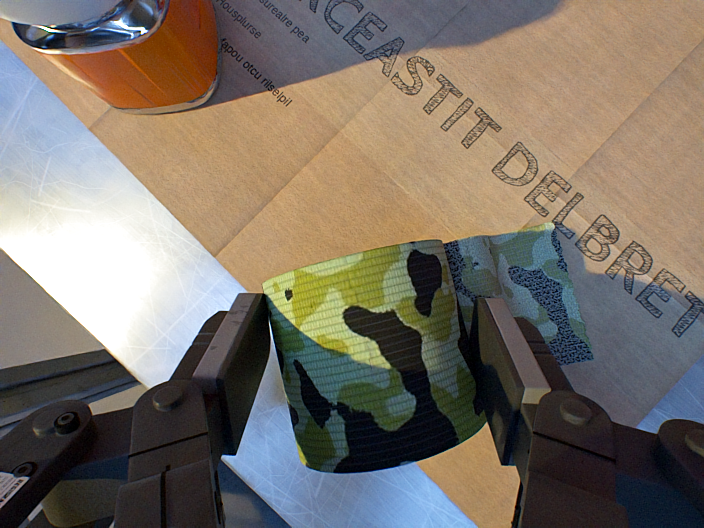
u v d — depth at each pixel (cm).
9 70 18.0
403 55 16.7
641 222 15.5
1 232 17.3
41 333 109.3
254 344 11.0
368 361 10.1
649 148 15.8
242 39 17.1
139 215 17.0
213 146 16.7
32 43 12.5
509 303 14.8
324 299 10.4
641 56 16.1
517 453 8.8
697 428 7.4
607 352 15.1
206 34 15.3
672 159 15.7
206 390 8.8
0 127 17.8
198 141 16.8
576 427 7.4
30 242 17.2
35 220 17.2
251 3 17.3
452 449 15.0
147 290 16.7
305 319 10.6
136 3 12.1
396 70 16.6
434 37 16.7
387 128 16.4
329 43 16.9
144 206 17.0
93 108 17.2
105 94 15.2
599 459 6.8
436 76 16.5
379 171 16.2
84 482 7.5
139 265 16.8
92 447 7.7
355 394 10.1
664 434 7.3
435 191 16.0
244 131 16.7
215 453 8.8
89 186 17.3
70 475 7.4
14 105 17.8
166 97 15.6
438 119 16.3
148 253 16.8
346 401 10.1
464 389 10.8
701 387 15.2
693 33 16.1
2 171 17.6
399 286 10.4
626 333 15.1
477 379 11.5
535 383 8.6
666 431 7.3
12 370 34.2
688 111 15.8
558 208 15.7
